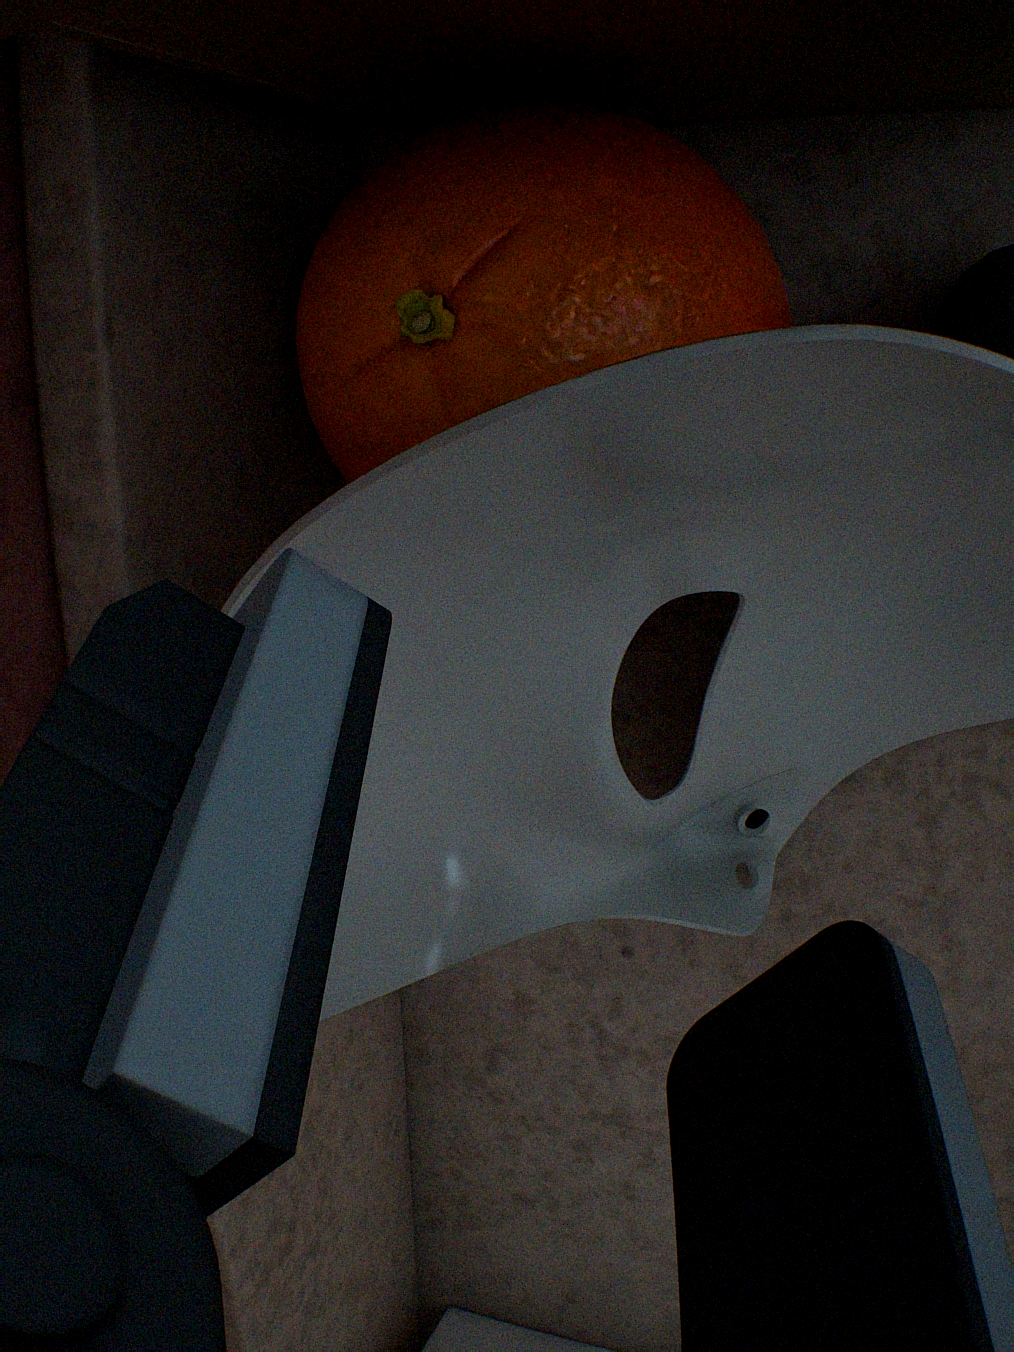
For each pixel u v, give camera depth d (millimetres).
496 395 139
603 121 143
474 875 188
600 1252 277
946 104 158
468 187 138
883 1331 54
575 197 135
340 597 59
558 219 134
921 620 177
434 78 147
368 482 112
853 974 73
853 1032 70
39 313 156
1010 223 165
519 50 134
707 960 236
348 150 208
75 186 146
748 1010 81
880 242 176
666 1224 264
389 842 180
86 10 102
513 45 131
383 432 150
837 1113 67
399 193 144
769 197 182
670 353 92
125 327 157
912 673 188
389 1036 271
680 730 223
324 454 214
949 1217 55
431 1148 290
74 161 145
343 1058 249
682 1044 86
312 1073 236
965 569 164
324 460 214
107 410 157
